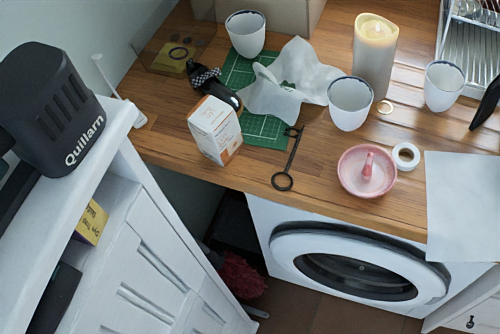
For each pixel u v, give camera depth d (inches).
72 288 16.31
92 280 17.39
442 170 28.59
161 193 21.62
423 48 34.61
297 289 61.58
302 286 61.73
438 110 30.13
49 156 13.37
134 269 21.10
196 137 29.07
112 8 32.09
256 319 59.93
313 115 32.16
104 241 18.25
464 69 32.86
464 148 29.34
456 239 25.92
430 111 31.27
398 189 28.33
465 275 36.91
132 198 19.21
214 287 34.71
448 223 26.57
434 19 36.40
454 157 28.99
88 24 30.03
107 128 15.33
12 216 13.64
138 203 19.63
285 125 31.84
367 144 29.04
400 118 31.20
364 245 35.49
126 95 35.39
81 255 18.00
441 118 30.89
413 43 35.00
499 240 25.38
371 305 57.65
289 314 59.78
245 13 33.87
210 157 30.72
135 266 21.14
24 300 12.34
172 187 52.24
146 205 20.43
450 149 29.38
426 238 26.80
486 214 26.46
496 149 28.88
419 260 35.03
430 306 49.16
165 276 25.69
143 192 19.83
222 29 38.14
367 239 35.44
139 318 22.94
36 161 13.41
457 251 25.71
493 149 28.92
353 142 30.63
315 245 38.42
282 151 30.87
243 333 52.10
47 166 13.60
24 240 13.33
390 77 33.28
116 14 32.85
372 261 36.50
